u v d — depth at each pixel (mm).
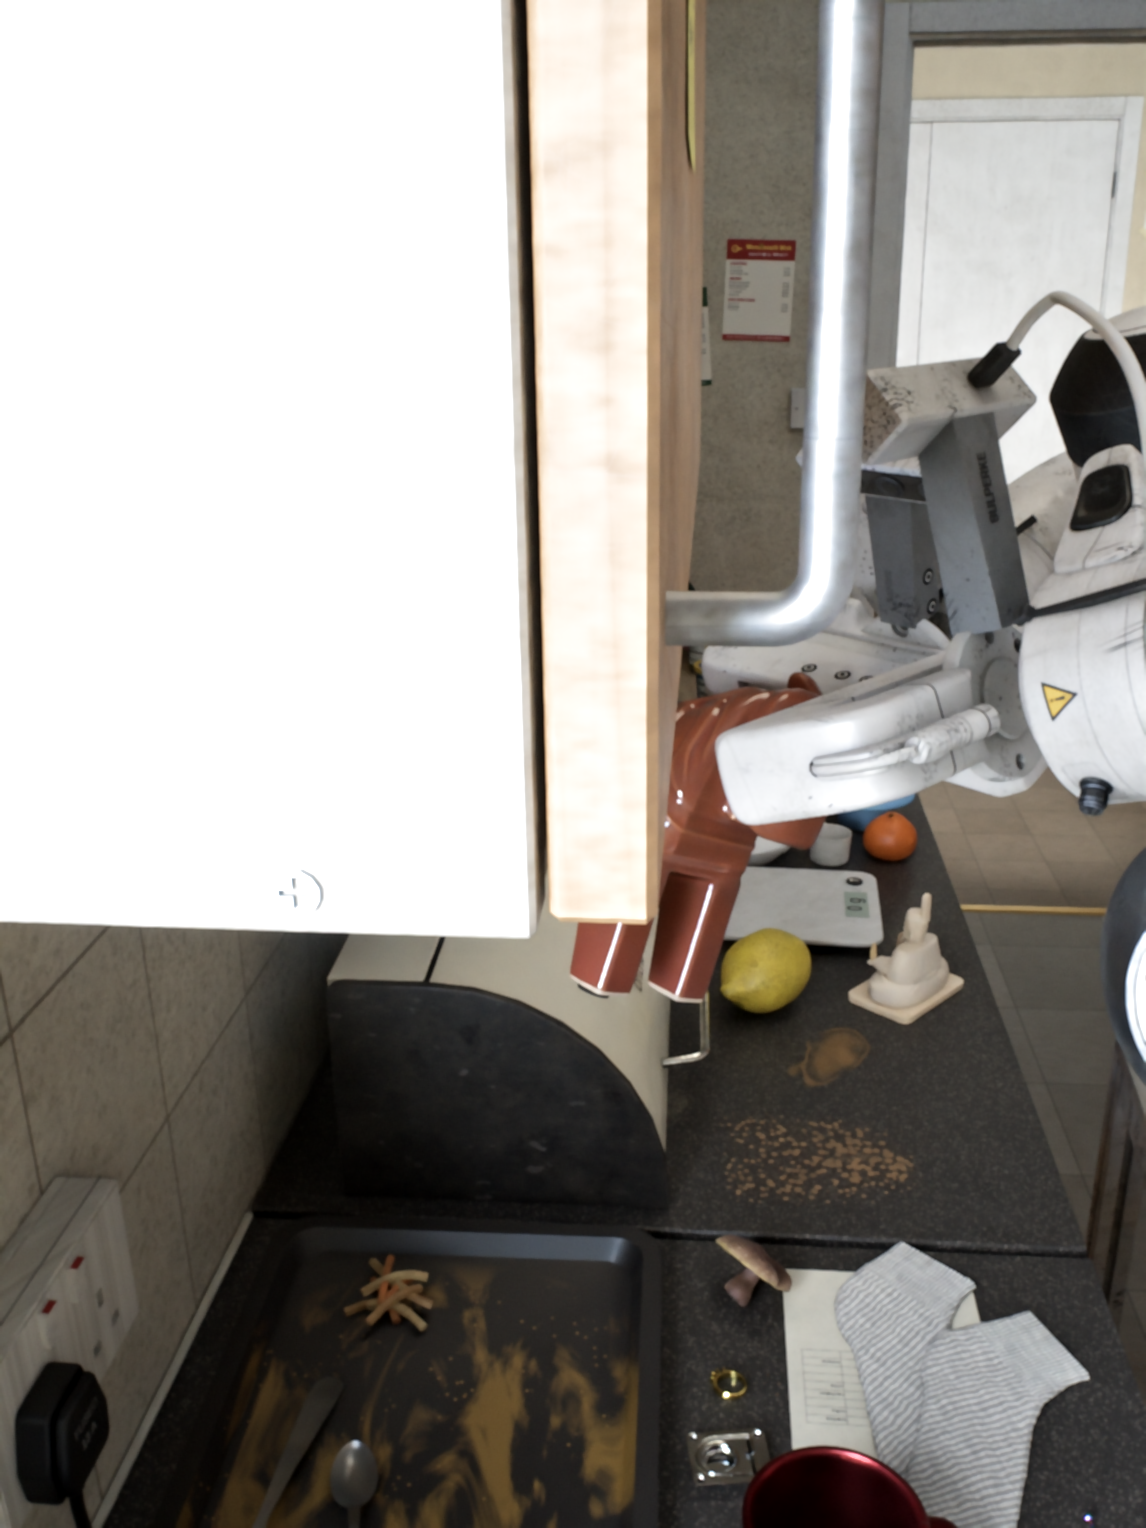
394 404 199
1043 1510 746
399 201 189
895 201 2871
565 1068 959
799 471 3100
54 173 192
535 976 998
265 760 221
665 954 688
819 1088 1138
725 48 2813
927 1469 761
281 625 213
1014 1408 806
